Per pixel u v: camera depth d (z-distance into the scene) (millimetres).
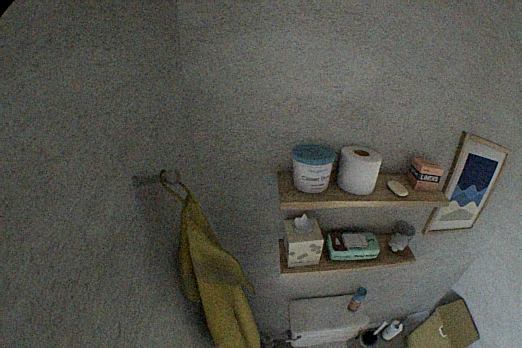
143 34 214
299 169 511
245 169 633
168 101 371
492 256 925
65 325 125
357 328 1069
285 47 394
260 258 924
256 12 324
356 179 512
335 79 451
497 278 856
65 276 140
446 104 456
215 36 362
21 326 67
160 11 229
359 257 730
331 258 742
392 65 405
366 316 1052
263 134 559
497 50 237
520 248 668
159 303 341
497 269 866
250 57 410
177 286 429
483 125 474
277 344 1652
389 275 1092
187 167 515
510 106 375
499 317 767
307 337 1105
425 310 1642
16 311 67
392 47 367
